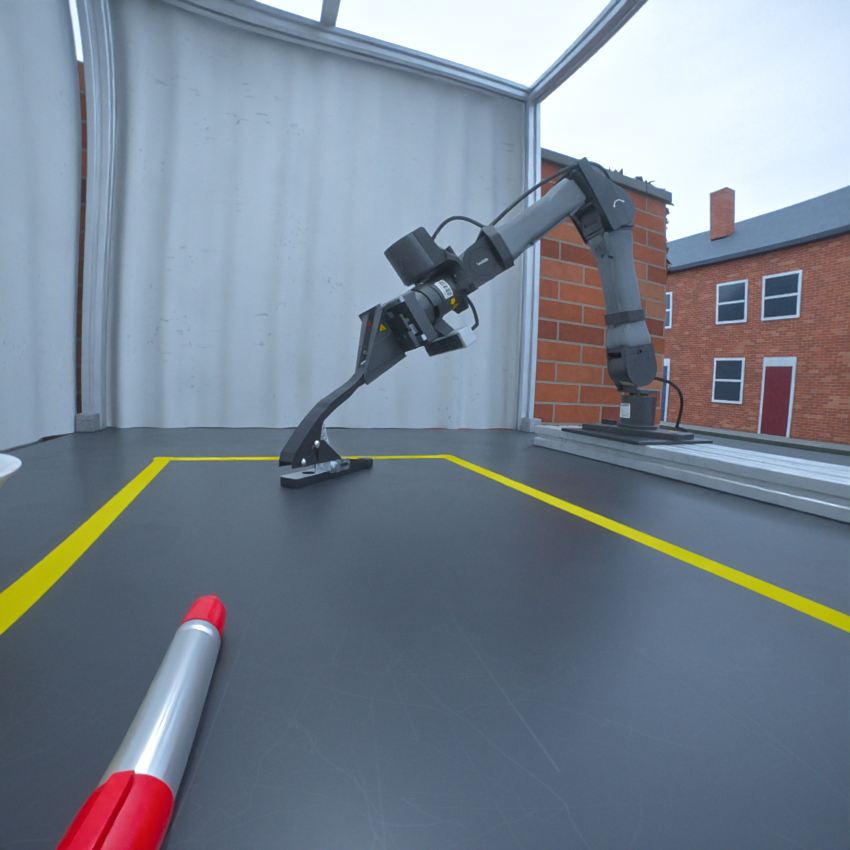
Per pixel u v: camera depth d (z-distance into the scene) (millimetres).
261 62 917
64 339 753
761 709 144
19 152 602
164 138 870
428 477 559
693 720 139
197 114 884
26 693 137
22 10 646
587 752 127
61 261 728
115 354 888
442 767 122
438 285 633
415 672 171
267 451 695
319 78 976
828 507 397
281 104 950
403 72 1040
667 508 437
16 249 597
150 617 193
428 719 144
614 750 128
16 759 114
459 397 1186
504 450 822
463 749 130
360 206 1044
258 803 105
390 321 595
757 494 470
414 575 268
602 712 146
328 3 852
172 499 394
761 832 103
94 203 795
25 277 621
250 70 912
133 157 844
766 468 462
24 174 613
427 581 260
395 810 106
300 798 108
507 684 165
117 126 841
